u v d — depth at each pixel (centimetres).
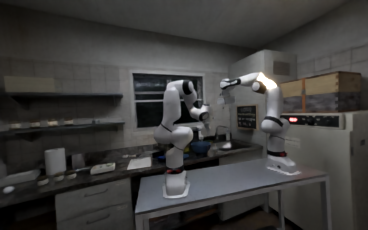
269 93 106.6
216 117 226.2
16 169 136.5
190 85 91.5
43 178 106.8
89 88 158.4
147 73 180.9
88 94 137.8
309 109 147.1
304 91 149.2
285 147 155.4
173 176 83.8
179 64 200.3
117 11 143.9
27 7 137.4
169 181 82.0
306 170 103.5
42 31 143.1
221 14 156.6
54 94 127.9
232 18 164.7
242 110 209.2
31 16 140.1
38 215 133.4
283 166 100.6
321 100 138.1
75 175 115.2
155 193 83.7
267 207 182.5
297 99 156.4
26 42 138.9
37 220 127.2
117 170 126.5
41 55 143.0
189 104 124.0
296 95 157.1
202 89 213.7
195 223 171.1
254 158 179.1
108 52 165.3
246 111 202.2
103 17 151.8
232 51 236.3
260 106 181.3
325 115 124.0
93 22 159.0
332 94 131.1
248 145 190.9
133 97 175.0
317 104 141.0
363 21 146.3
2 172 130.5
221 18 163.6
